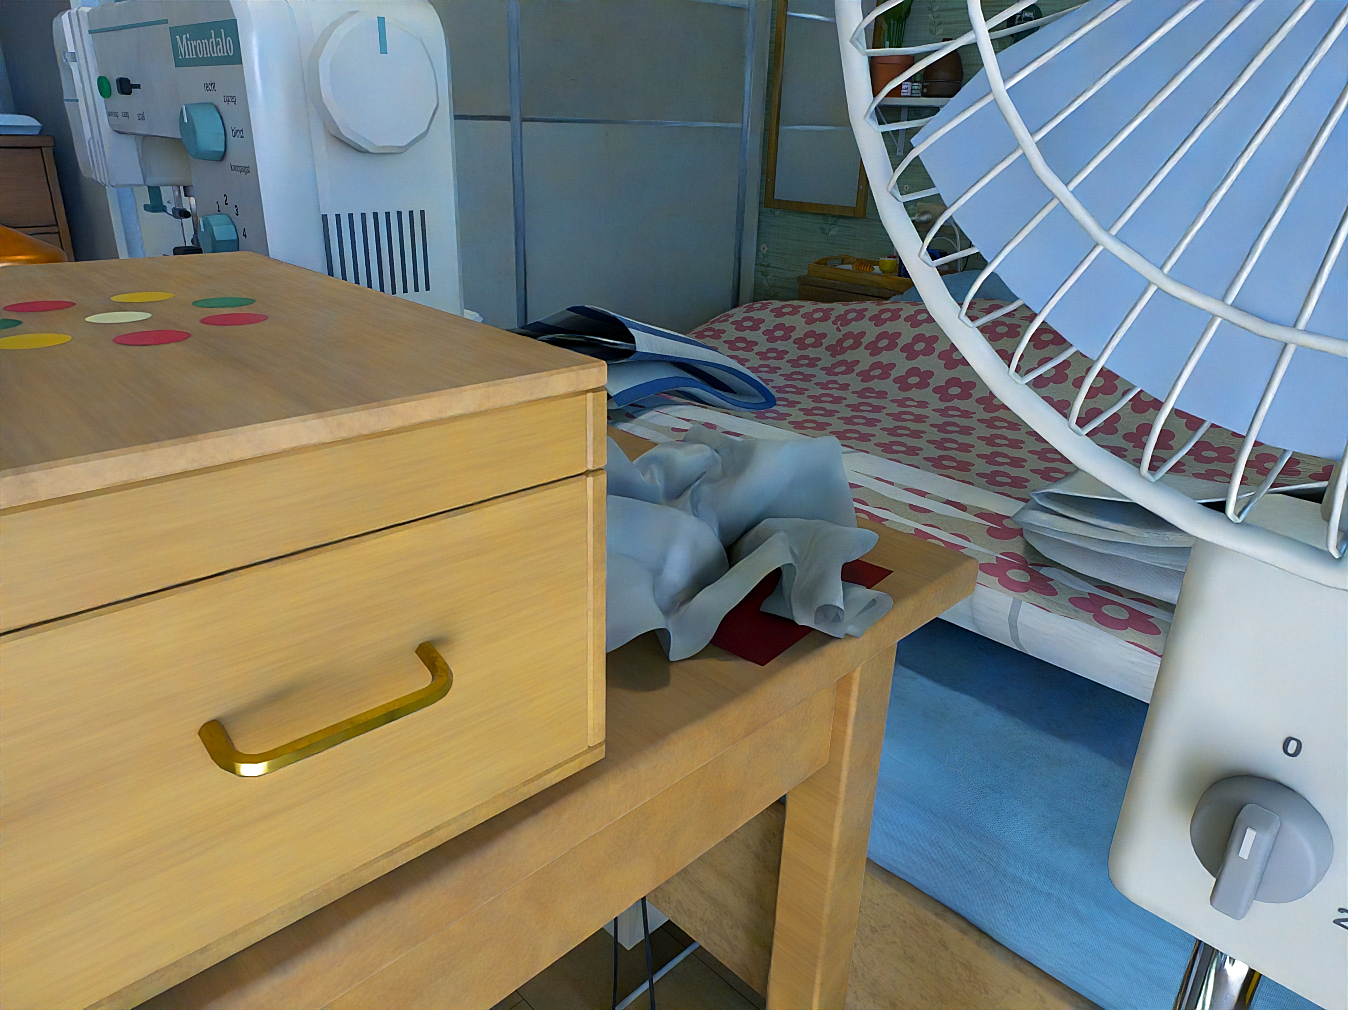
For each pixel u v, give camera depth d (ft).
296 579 0.779
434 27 1.810
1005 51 8.108
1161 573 2.104
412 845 0.957
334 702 0.841
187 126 1.709
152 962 0.795
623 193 9.196
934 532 2.485
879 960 2.330
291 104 1.657
